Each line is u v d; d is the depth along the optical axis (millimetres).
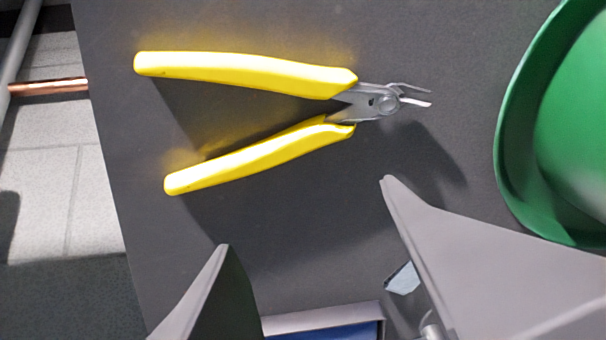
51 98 1007
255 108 316
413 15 295
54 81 969
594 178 320
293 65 296
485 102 333
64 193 854
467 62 315
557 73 315
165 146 323
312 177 350
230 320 132
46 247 785
